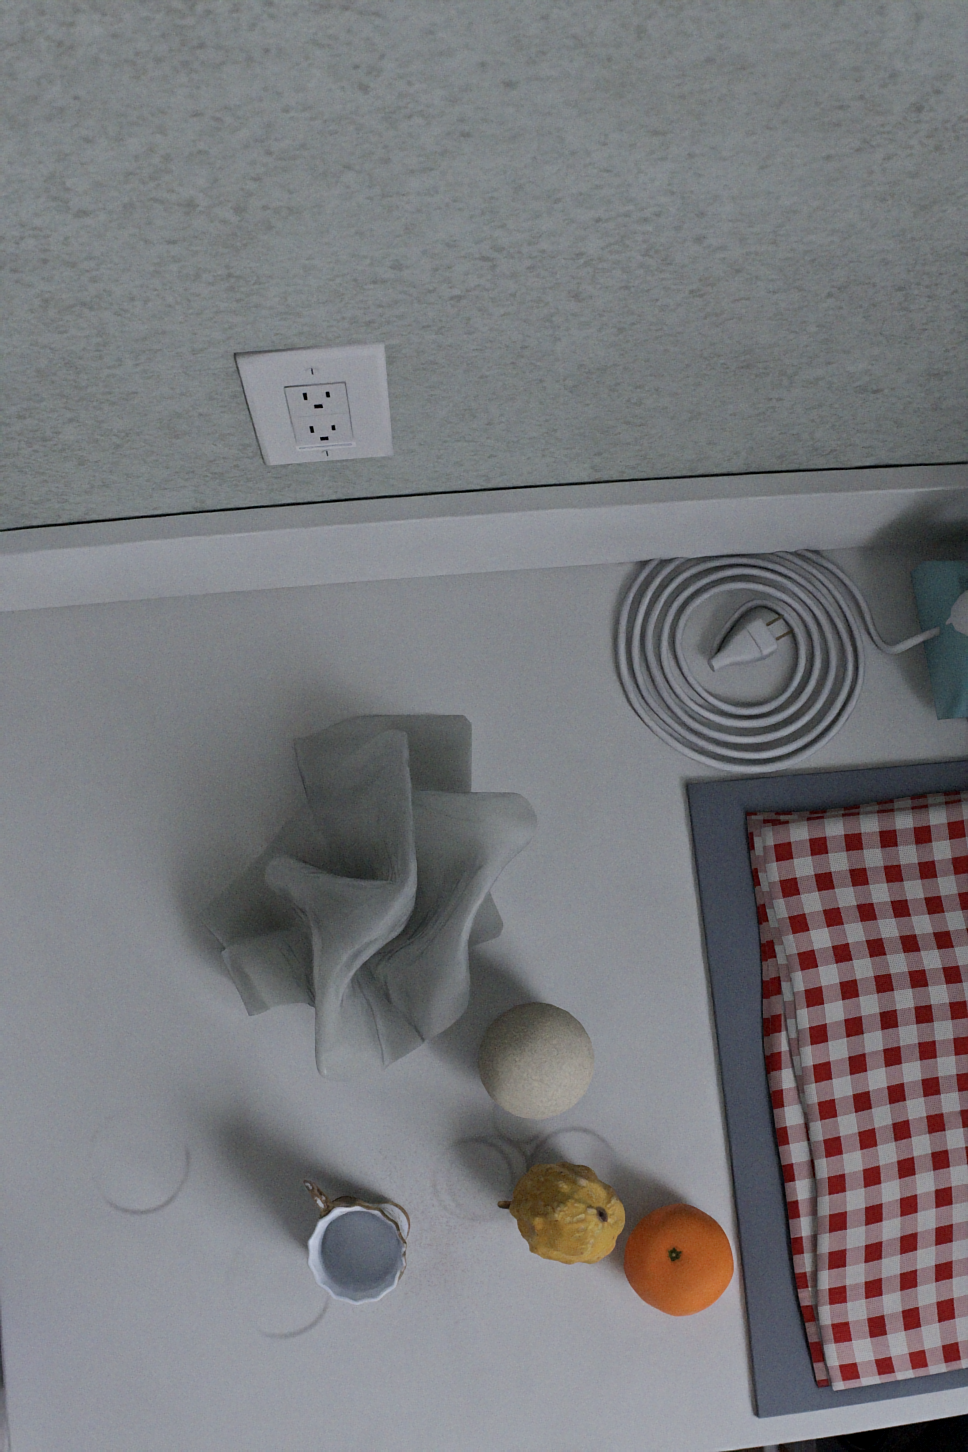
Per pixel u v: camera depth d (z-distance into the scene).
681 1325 0.850
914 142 0.577
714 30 0.504
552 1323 0.850
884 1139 0.873
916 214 0.631
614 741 0.954
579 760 0.950
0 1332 0.840
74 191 0.564
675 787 0.946
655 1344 0.847
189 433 0.787
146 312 0.662
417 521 0.889
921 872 0.921
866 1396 0.834
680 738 0.956
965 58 0.523
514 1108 0.835
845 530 0.962
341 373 0.729
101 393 0.732
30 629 0.968
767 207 0.621
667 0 0.486
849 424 0.846
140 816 0.933
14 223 0.580
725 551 0.984
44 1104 0.880
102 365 0.705
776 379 0.784
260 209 0.592
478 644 0.972
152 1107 0.881
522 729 0.955
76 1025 0.894
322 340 0.704
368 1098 0.886
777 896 0.915
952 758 0.956
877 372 0.783
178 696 0.957
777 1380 0.837
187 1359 0.838
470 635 0.973
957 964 0.906
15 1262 0.851
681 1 0.487
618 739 0.955
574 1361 0.843
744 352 0.752
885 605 0.986
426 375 0.750
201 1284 0.851
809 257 0.663
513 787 0.944
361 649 0.969
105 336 0.678
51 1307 0.844
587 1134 0.883
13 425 0.754
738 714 0.958
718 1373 0.842
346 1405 0.833
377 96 0.528
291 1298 0.850
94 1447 0.820
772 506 0.912
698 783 0.943
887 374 0.786
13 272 0.615
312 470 0.849
